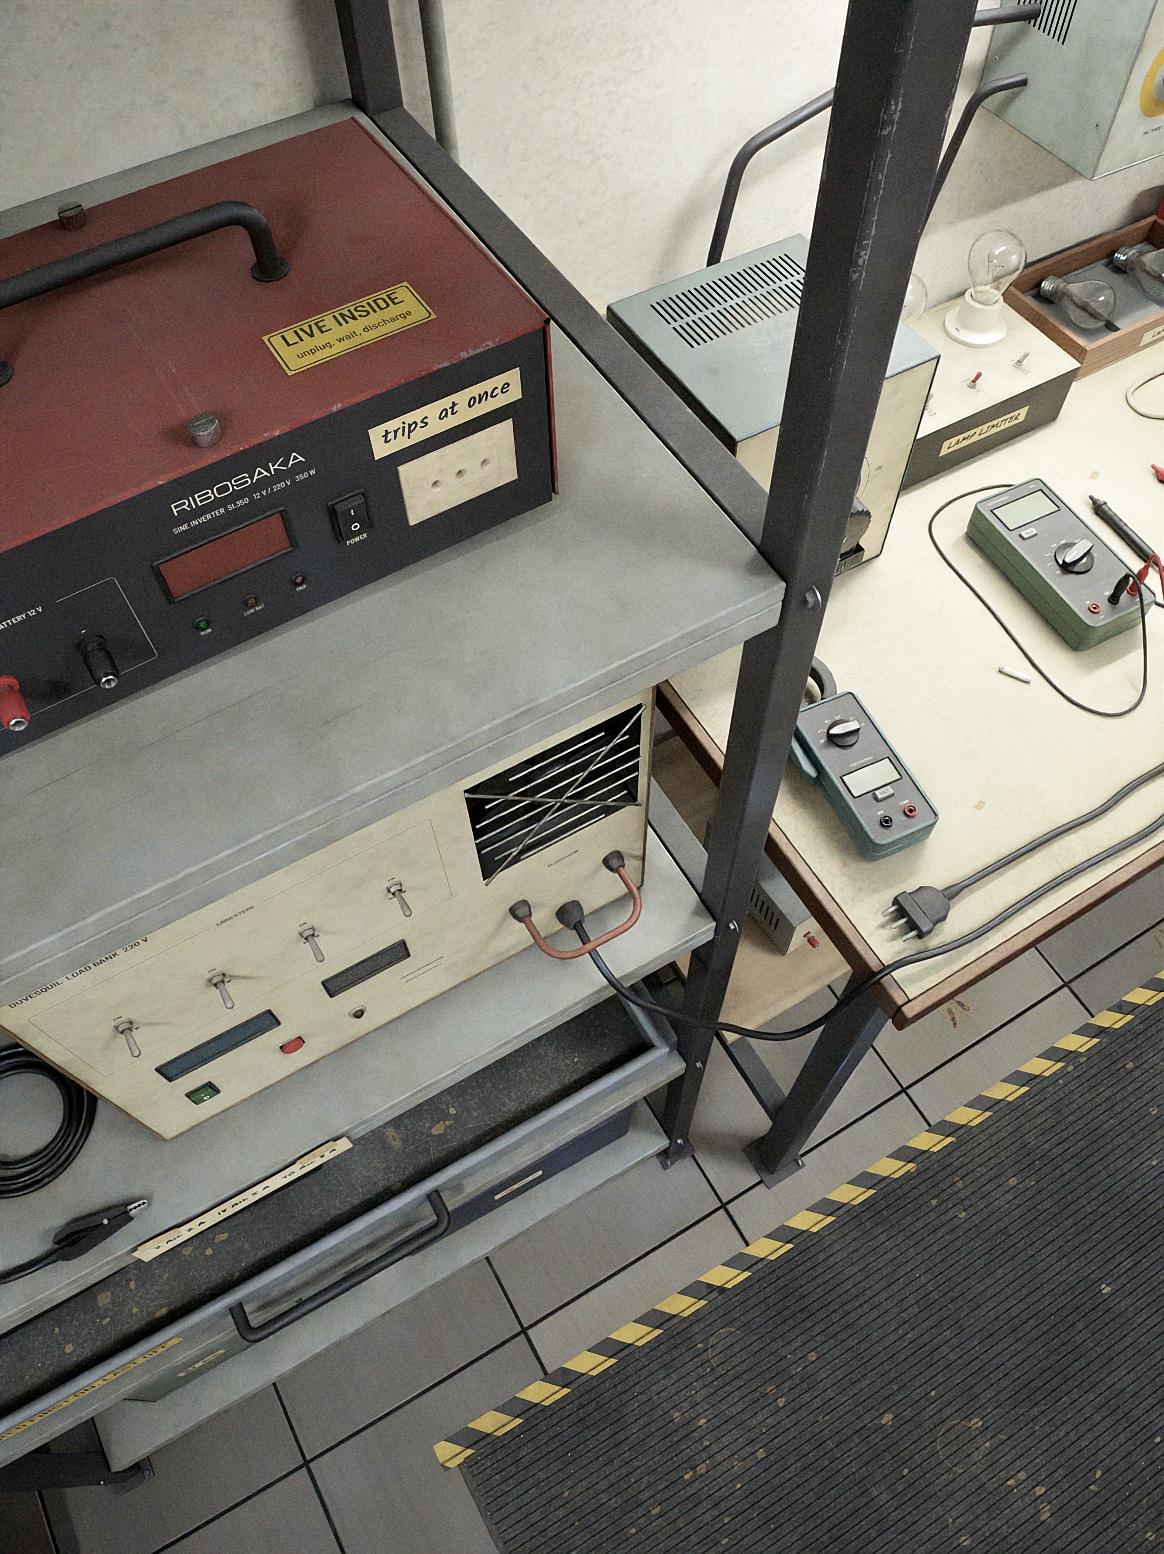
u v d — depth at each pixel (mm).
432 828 676
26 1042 621
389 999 838
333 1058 857
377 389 459
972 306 1168
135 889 470
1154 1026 1768
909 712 1038
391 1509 1448
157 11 704
